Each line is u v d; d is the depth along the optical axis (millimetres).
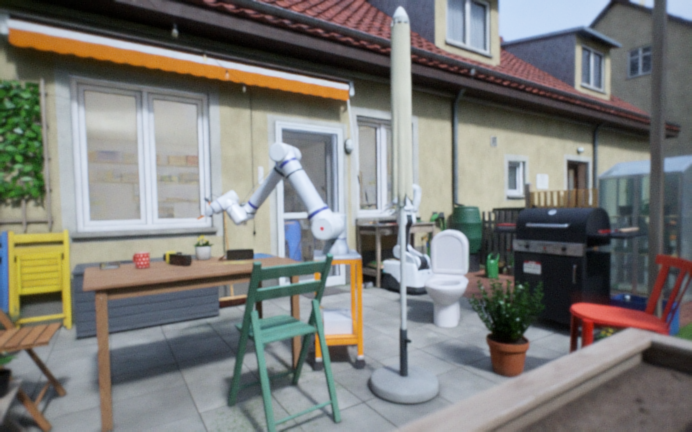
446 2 7373
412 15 7689
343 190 5274
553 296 3138
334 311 2763
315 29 4494
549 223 3185
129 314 3372
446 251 3687
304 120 4917
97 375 2478
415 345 2917
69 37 3405
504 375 2358
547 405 645
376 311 3895
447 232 3670
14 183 3347
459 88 6141
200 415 1980
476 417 537
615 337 848
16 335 1955
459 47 7540
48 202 3488
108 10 3584
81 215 3736
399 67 2108
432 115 6167
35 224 3468
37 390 2282
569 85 10139
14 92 3304
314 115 4995
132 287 1899
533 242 3254
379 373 2290
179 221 4244
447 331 3232
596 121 8773
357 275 2472
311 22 4440
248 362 2647
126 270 2234
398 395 2050
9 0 3305
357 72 5310
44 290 3431
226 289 4424
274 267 1752
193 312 3667
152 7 3581
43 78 3469
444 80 5739
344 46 4750
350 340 2489
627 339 834
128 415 1985
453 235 3649
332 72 5118
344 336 2511
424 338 3069
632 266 4103
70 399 2166
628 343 810
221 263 2460
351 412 1980
